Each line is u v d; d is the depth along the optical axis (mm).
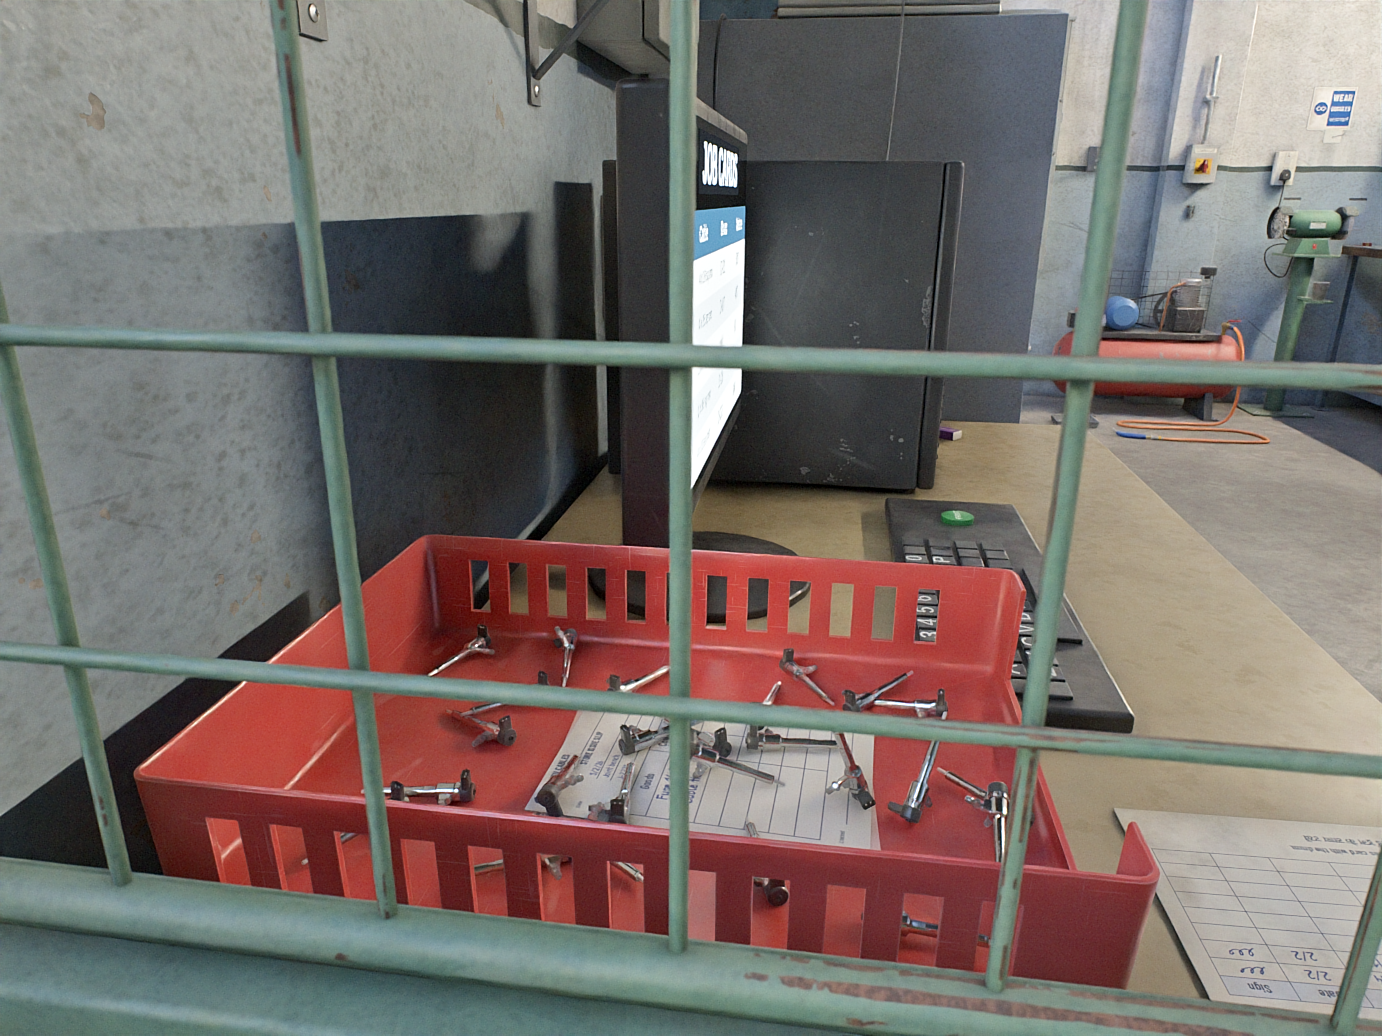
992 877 290
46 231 366
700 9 1847
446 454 766
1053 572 121
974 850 388
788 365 114
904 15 1374
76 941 163
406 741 462
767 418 1072
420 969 151
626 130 523
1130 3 100
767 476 1093
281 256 523
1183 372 108
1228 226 5001
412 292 688
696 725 476
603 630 564
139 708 431
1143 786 548
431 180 710
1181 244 4954
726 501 1055
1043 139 1369
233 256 481
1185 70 4703
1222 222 5000
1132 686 660
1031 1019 139
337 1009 150
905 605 532
